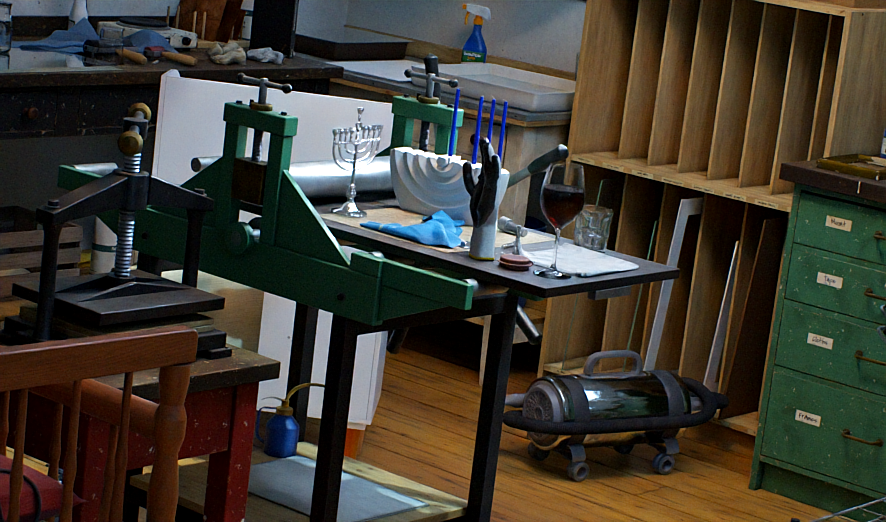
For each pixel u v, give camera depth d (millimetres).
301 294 4712
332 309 4659
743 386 6640
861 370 6014
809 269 6090
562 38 7508
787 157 6574
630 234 6951
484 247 4552
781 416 6184
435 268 5172
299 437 5505
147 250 4999
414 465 6121
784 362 6164
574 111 6852
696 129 6771
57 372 3688
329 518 4736
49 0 7068
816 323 6090
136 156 4492
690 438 6711
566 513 5866
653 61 6902
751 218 6637
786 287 6141
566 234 6946
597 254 4707
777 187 6569
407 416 6589
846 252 6014
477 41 7582
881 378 5978
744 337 6556
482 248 4552
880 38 6376
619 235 6908
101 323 4361
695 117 6752
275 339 5846
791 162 6111
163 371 3896
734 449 6621
